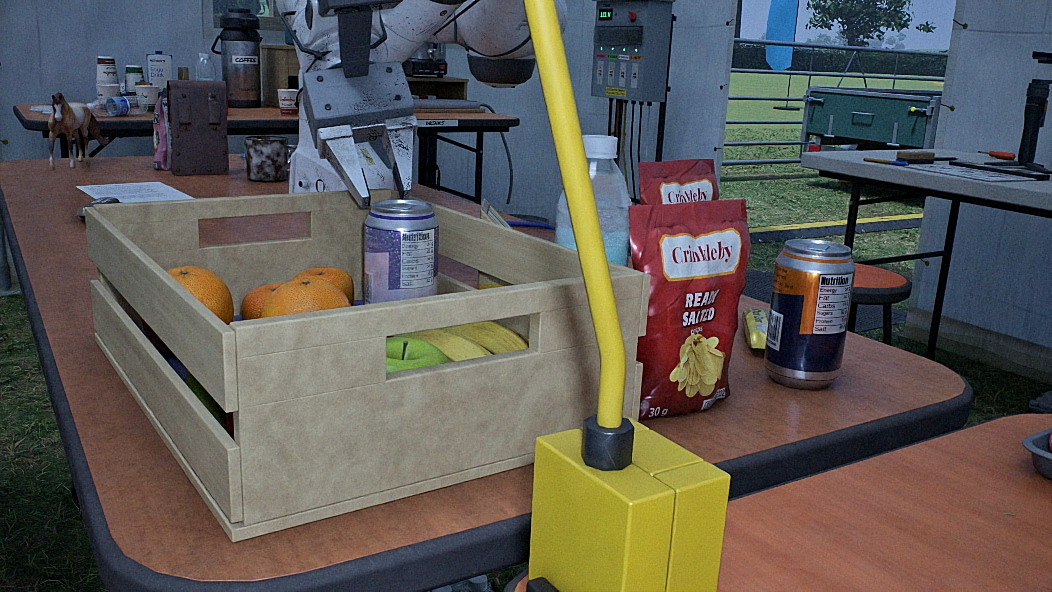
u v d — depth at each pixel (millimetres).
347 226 918
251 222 1367
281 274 890
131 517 521
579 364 617
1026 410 2793
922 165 2571
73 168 1821
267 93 3725
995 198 2287
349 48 827
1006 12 3057
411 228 783
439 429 563
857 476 617
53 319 870
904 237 5474
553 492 365
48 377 742
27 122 2753
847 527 549
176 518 523
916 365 854
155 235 812
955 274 3318
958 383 809
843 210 6465
